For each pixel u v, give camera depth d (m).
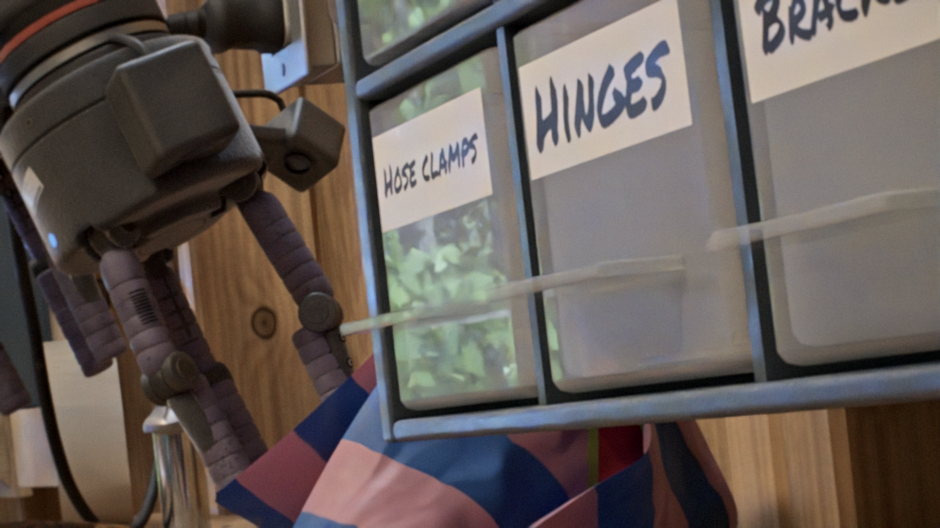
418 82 0.540
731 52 0.381
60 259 0.740
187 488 1.105
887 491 0.688
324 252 1.445
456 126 0.498
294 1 1.021
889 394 0.337
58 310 0.896
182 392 0.719
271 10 1.029
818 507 0.696
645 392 0.476
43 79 0.740
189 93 0.710
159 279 0.780
